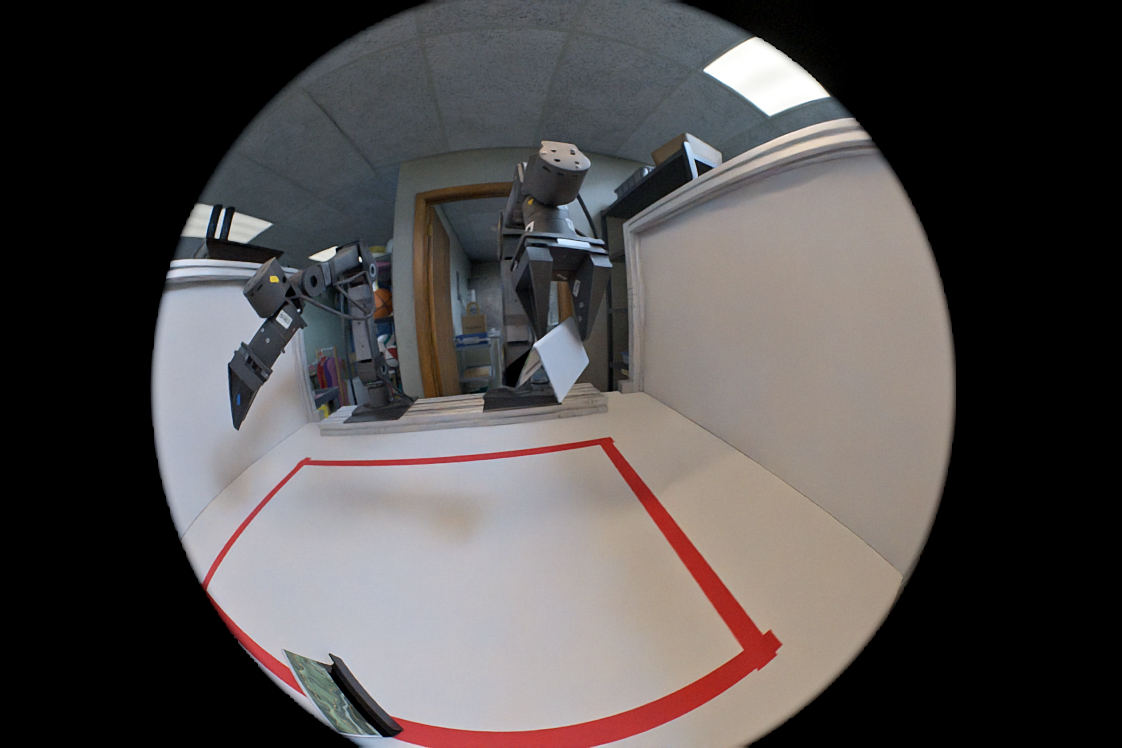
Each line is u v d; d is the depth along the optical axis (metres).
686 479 0.374
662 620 0.159
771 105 0.361
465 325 3.115
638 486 0.376
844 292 0.167
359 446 0.512
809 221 0.185
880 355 0.124
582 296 0.305
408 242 1.351
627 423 0.609
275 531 0.192
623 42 0.314
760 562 0.183
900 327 0.082
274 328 0.218
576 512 0.333
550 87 0.688
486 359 3.647
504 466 0.457
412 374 1.586
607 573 0.229
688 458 0.433
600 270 0.277
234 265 0.218
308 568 0.165
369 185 1.271
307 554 0.185
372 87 0.354
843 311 0.176
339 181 1.018
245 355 0.173
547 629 0.166
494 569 0.239
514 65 0.499
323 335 3.810
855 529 0.134
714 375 0.496
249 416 0.352
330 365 2.200
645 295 0.747
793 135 0.109
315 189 0.937
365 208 1.612
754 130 0.652
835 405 0.208
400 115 0.663
